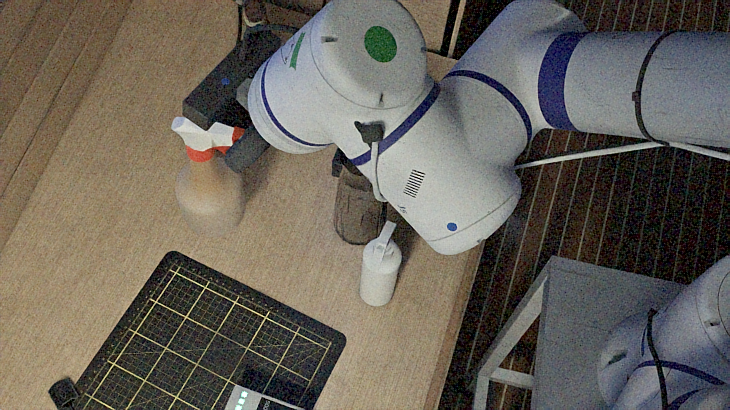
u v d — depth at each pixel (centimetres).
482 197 61.1
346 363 102.5
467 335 190.3
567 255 202.1
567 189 211.9
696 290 82.7
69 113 118.4
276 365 101.7
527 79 64.0
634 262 202.0
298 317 105.1
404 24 59.0
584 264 112.5
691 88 53.8
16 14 98.3
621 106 58.2
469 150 61.0
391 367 102.5
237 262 108.9
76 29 114.5
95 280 106.7
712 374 77.1
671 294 110.8
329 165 117.4
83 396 98.8
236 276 107.9
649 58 56.3
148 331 103.3
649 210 209.8
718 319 79.0
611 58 58.7
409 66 58.5
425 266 109.8
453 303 107.3
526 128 64.8
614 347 102.1
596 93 59.4
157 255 108.9
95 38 121.1
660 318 91.5
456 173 60.3
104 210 112.0
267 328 104.1
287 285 107.5
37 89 107.6
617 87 58.0
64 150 116.6
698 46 54.4
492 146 62.2
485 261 200.2
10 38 98.2
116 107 120.8
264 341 103.3
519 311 129.9
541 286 116.9
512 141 63.8
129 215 111.8
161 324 103.8
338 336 104.0
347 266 109.3
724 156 58.2
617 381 99.7
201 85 71.1
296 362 102.1
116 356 101.5
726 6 247.5
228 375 100.9
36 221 110.7
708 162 218.2
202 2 132.0
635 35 59.1
